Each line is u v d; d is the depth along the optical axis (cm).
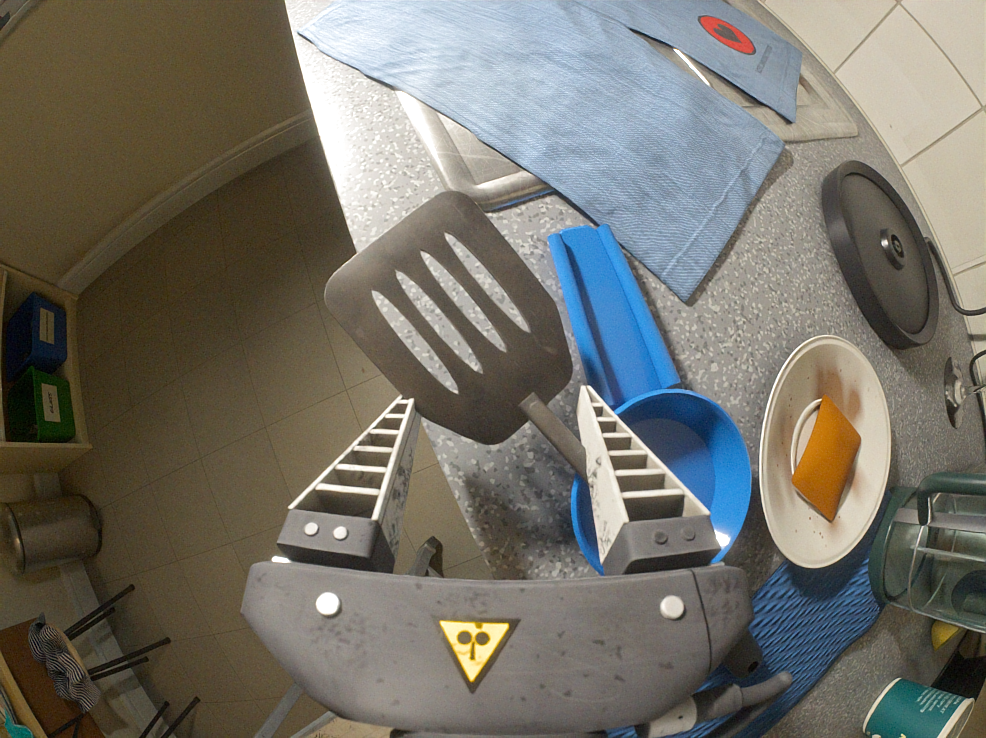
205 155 100.3
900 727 10.4
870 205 20.8
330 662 6.1
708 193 20.7
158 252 112.4
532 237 20.0
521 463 18.3
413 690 5.8
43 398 80.0
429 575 82.6
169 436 102.9
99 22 32.7
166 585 94.2
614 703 5.5
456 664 6.3
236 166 113.0
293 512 9.8
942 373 20.7
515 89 21.5
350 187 20.1
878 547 16.3
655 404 17.2
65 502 82.5
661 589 7.5
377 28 21.8
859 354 18.0
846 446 17.5
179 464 101.7
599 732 5.3
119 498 97.6
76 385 99.5
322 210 116.5
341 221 116.1
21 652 37.2
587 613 7.2
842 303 20.7
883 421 17.6
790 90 24.1
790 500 17.4
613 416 14.0
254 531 100.3
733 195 20.9
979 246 17.3
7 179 43.2
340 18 21.8
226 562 97.9
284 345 109.4
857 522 16.7
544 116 21.0
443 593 7.6
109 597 89.9
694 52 23.8
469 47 22.0
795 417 18.4
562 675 6.0
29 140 41.7
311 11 23.2
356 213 19.8
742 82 23.5
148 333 107.6
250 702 89.0
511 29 22.8
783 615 17.0
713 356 19.5
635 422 18.0
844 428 17.8
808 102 24.9
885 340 20.2
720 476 17.7
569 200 20.5
